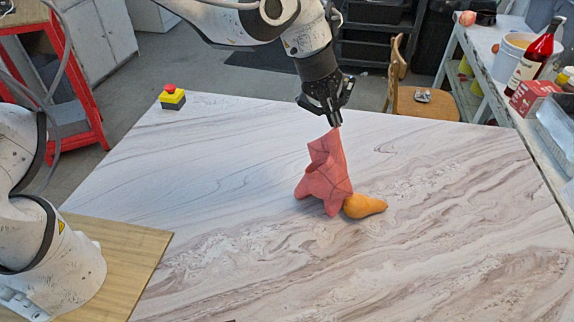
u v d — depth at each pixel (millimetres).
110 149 2278
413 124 1125
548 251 757
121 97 2794
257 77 3072
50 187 2014
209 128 1101
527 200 872
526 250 758
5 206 465
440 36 2834
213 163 972
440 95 1946
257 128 1102
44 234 537
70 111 2192
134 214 829
